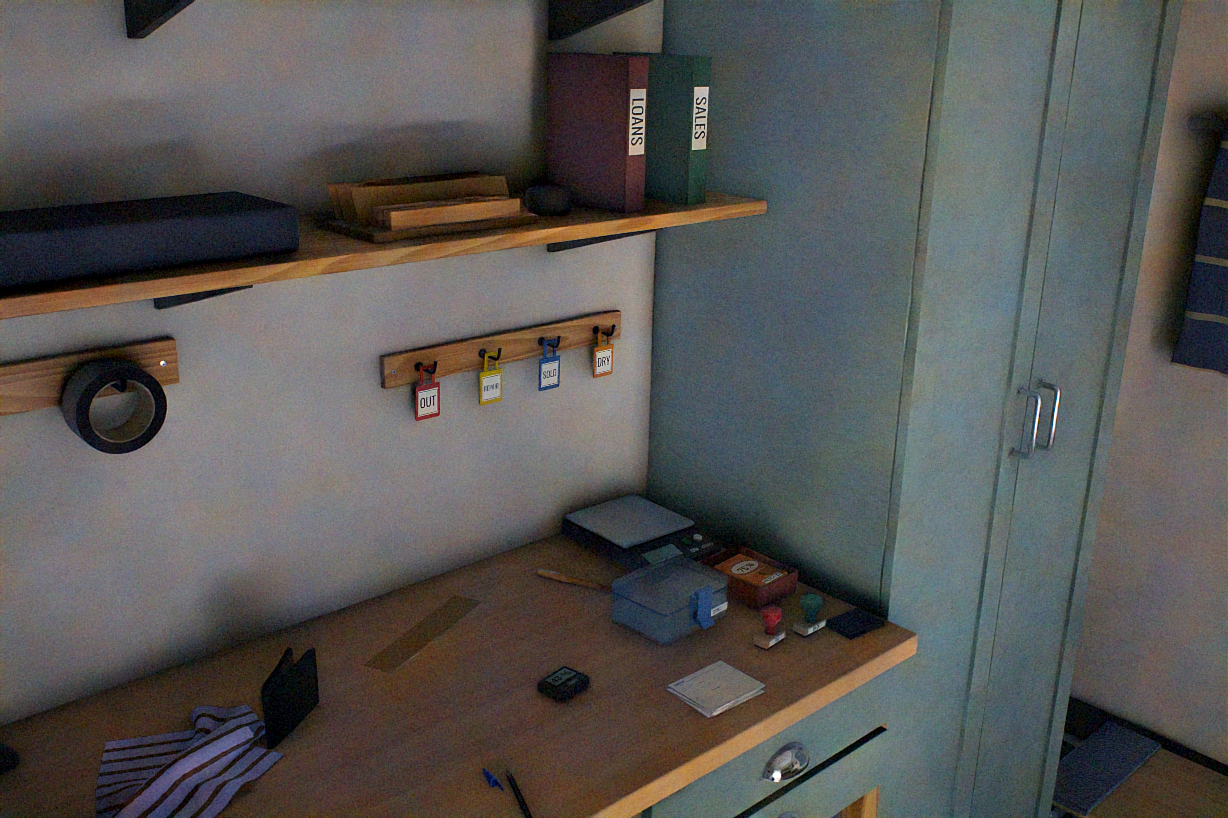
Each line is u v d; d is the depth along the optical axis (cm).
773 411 198.5
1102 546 292.7
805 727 167.2
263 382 166.1
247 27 152.2
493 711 158.3
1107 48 193.9
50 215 126.4
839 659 173.2
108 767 144.5
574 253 199.3
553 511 210.9
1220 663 276.7
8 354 142.3
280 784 142.4
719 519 213.1
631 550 198.9
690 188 178.8
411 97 170.9
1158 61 205.6
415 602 186.8
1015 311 194.7
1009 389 198.8
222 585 169.6
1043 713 244.2
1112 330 220.9
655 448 222.0
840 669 170.5
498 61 179.5
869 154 174.8
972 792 228.6
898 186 172.2
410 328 180.6
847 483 189.9
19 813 136.2
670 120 178.2
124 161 145.9
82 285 120.0
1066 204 195.8
